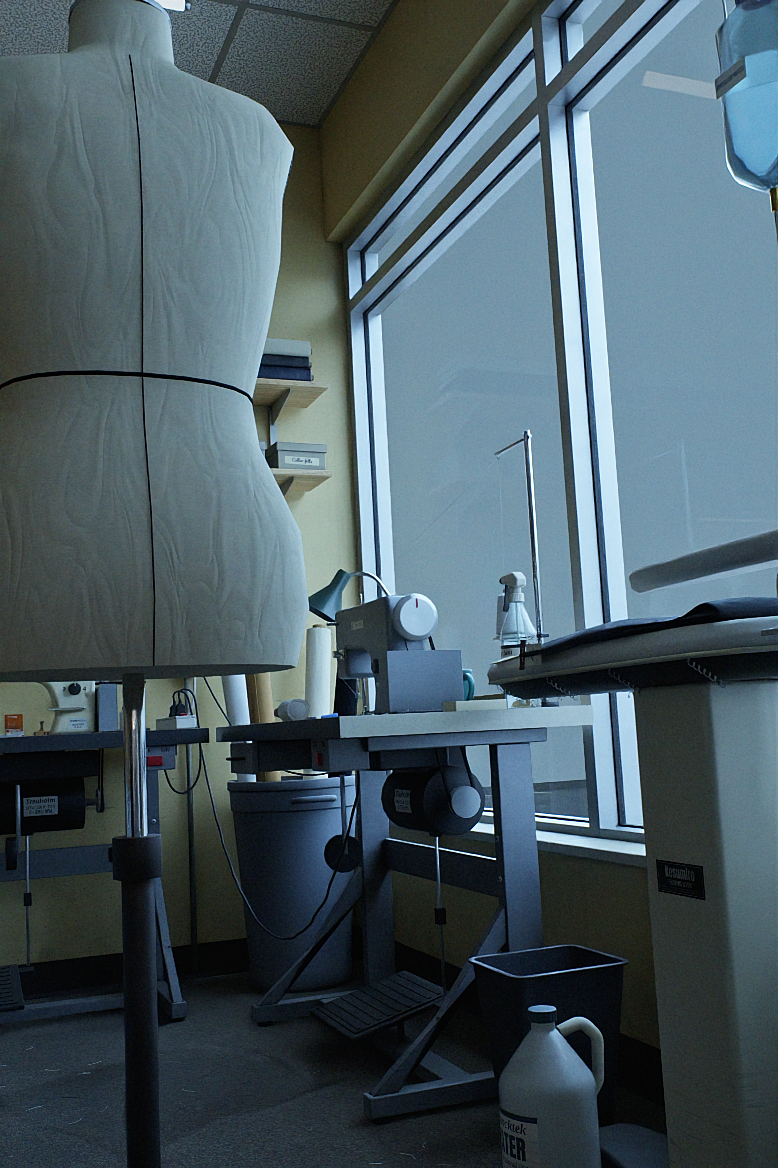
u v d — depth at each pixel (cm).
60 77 110.8
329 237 397.5
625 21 238.3
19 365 107.8
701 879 156.6
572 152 268.7
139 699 112.6
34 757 302.3
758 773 157.6
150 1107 107.4
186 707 357.2
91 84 111.4
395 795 259.5
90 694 313.6
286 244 394.9
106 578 101.7
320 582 382.7
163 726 324.3
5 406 108.5
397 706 236.9
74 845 342.5
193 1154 201.6
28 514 102.0
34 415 106.3
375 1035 256.2
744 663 145.5
